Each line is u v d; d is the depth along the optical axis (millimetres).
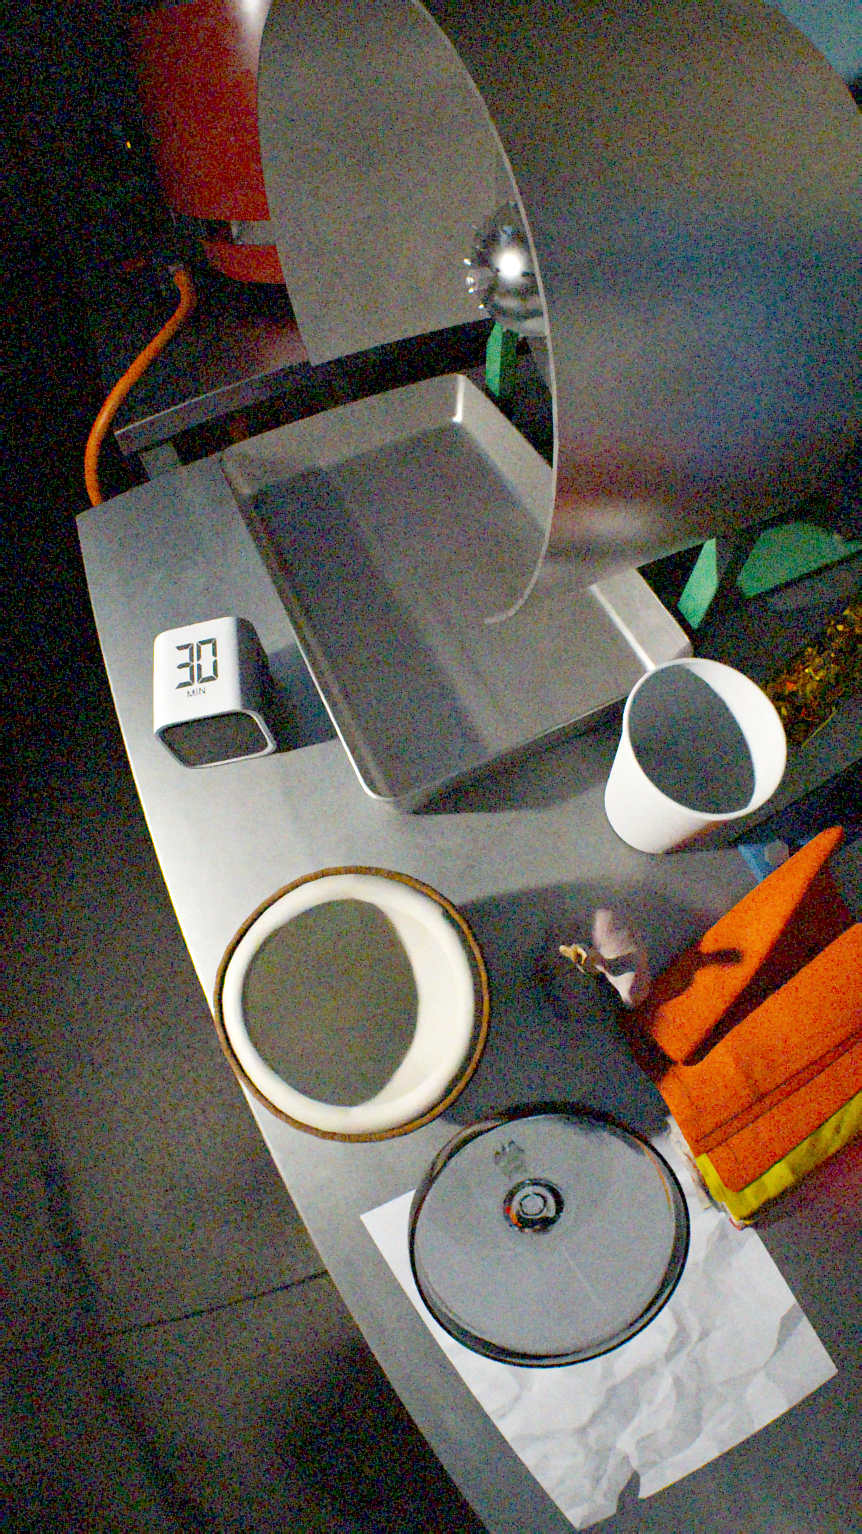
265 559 405
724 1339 246
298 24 172
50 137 992
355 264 345
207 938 345
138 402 538
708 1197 278
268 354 556
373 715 393
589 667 402
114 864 1002
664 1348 248
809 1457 205
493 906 348
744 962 303
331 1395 673
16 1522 506
